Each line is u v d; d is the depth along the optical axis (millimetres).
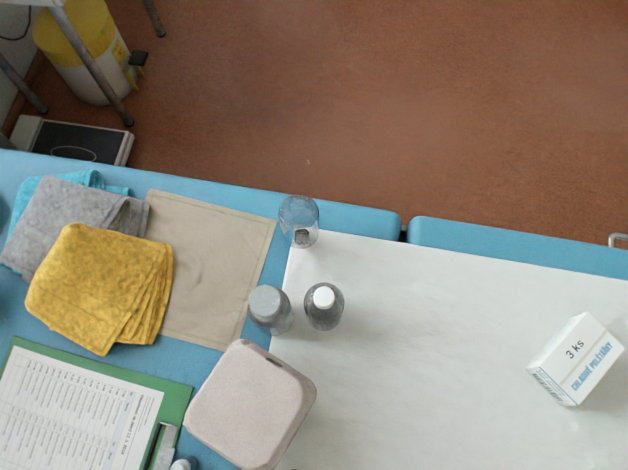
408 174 1654
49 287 767
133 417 763
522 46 1826
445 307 822
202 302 823
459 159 1673
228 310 819
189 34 1831
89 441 750
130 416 763
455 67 1792
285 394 674
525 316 819
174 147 1679
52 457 741
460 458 749
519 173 1658
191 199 882
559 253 856
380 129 1708
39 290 767
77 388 775
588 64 1806
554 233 1590
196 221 869
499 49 1820
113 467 739
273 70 1782
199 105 1733
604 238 1586
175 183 893
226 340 803
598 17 1883
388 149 1683
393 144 1690
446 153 1680
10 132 1684
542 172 1660
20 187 857
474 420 767
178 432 757
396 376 786
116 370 785
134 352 798
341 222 872
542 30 1853
